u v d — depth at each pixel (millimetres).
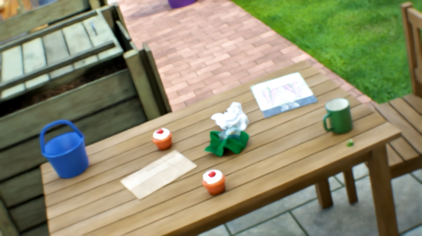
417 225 2641
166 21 5874
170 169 2197
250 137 2241
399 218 2707
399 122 2556
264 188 1953
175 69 4825
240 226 2976
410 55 2598
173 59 5013
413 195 2811
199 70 4685
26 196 3065
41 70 2963
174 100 4359
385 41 4239
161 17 6032
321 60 4258
